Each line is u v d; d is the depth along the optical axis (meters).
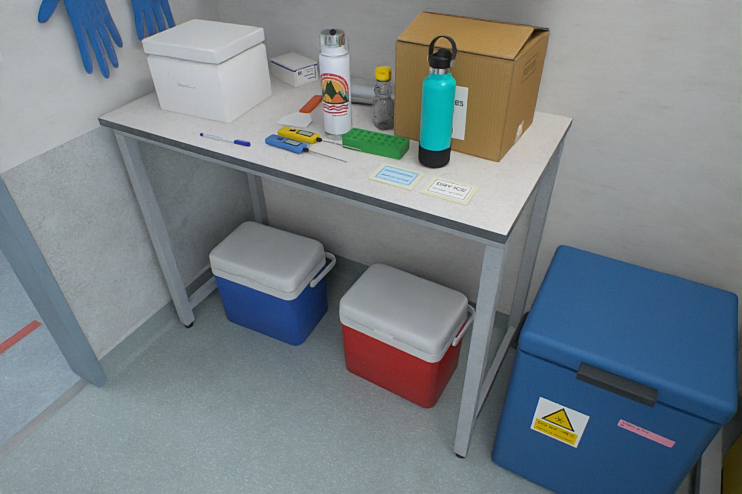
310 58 1.747
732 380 1.104
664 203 1.436
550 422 1.349
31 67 1.344
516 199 1.119
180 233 1.988
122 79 1.583
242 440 1.676
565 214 1.604
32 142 1.402
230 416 1.746
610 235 1.569
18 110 1.347
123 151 1.577
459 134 1.257
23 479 1.588
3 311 2.158
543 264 1.747
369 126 1.411
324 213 2.111
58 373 1.901
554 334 1.213
